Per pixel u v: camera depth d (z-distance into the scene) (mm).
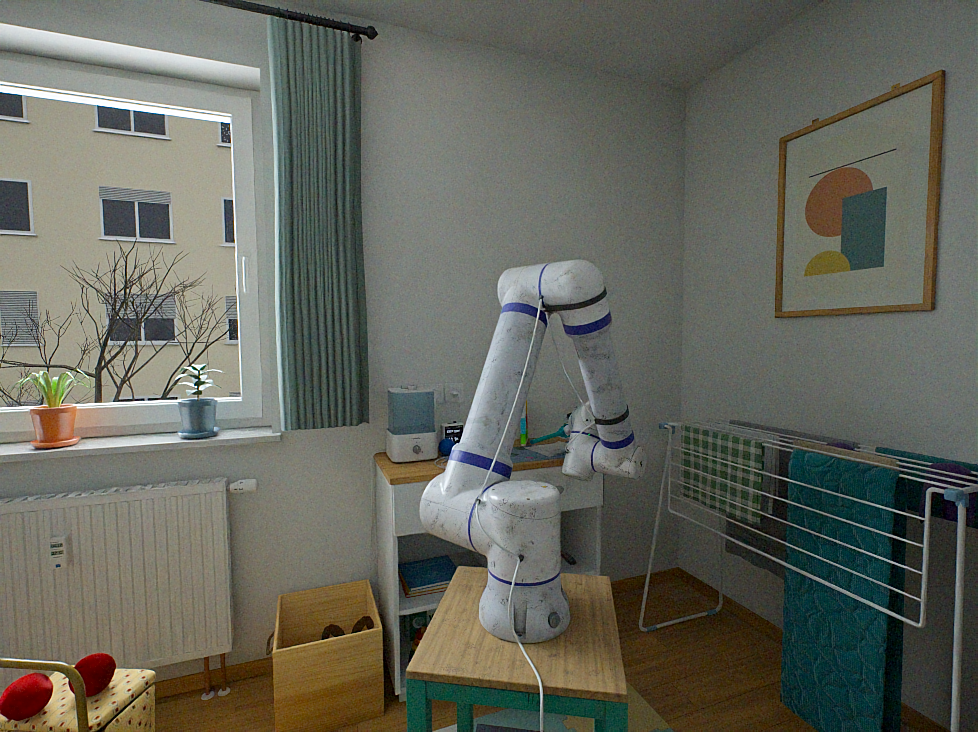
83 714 932
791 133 1853
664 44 2001
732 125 2130
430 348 1985
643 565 2436
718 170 2208
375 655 1584
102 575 1545
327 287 1694
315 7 1763
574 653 939
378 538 1904
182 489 1613
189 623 1640
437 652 945
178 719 1598
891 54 1554
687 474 1876
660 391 2417
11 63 1582
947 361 1441
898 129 1534
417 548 1997
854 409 1689
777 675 1785
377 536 1931
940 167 1439
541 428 2188
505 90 2042
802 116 1833
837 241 1718
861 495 1271
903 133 1522
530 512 975
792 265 1879
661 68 2179
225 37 1668
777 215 1917
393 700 1676
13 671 1476
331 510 1878
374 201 1875
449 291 2001
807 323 1838
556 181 2150
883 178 1578
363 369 1825
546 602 994
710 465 1770
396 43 1873
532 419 2169
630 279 2318
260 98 1865
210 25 1651
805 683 1427
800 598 1436
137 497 1568
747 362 2092
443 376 2011
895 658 1252
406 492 1575
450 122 1965
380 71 1857
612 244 2272
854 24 1654
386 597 1745
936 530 1478
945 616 1463
